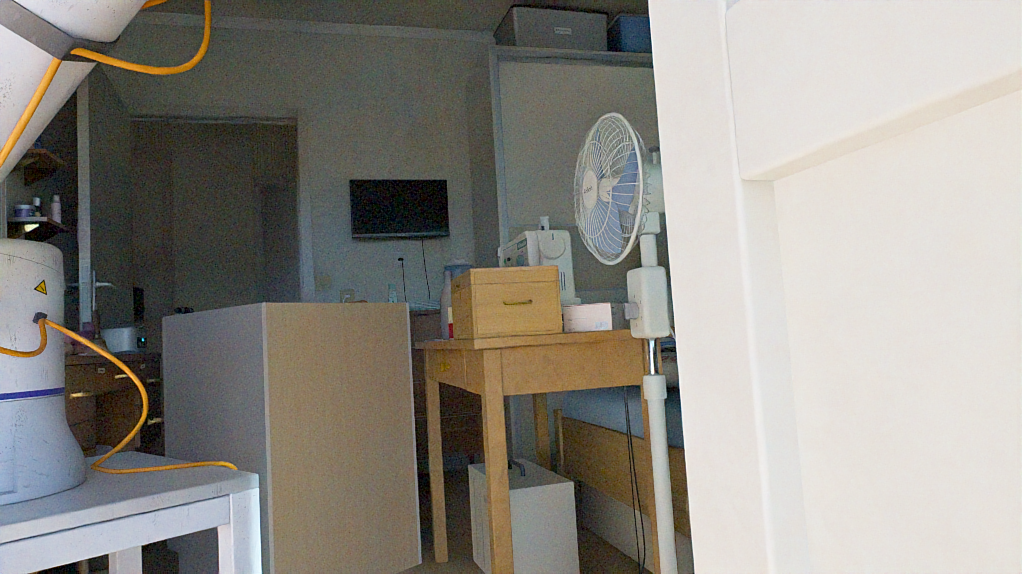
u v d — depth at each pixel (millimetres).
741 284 291
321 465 2039
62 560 654
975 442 208
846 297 258
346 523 2087
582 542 2423
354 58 4012
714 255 310
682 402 343
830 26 235
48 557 646
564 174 3643
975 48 184
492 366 1492
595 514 2390
